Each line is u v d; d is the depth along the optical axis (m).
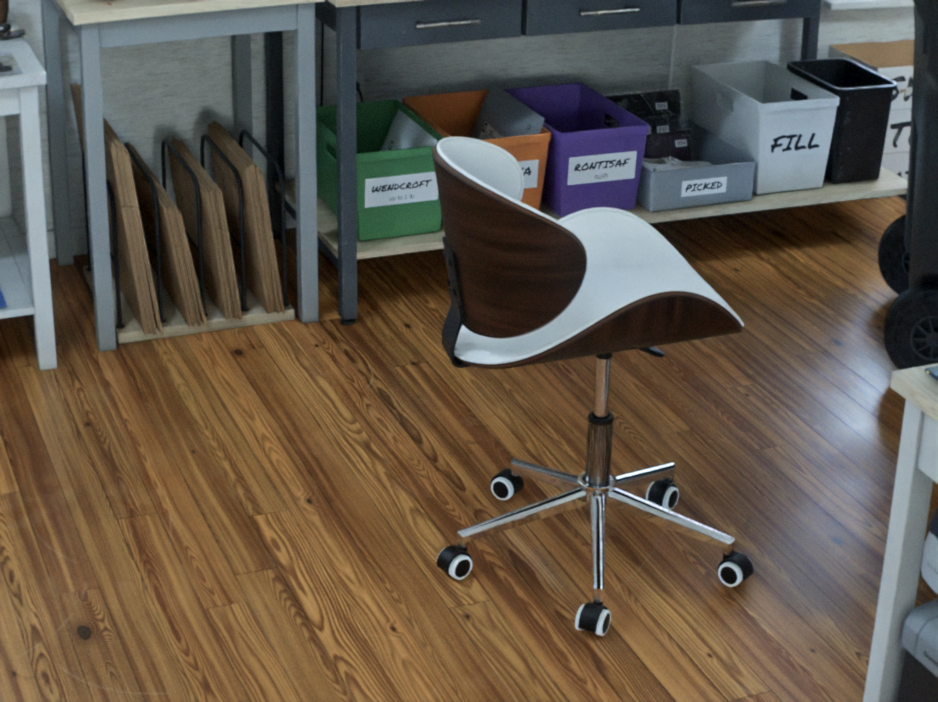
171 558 3.653
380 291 4.952
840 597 3.569
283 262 4.726
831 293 5.015
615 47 5.558
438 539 3.752
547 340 3.382
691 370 4.532
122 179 4.390
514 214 3.154
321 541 3.733
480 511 3.863
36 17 4.844
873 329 4.793
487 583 3.599
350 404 4.316
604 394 3.552
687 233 5.414
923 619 2.831
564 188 4.936
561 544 3.744
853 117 5.222
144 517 3.801
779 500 3.930
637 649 3.394
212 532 3.753
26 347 4.573
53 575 3.575
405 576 3.616
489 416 4.275
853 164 5.301
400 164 4.717
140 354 4.548
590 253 3.623
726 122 5.274
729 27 5.681
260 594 3.539
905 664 2.880
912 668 2.862
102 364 4.489
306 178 4.583
